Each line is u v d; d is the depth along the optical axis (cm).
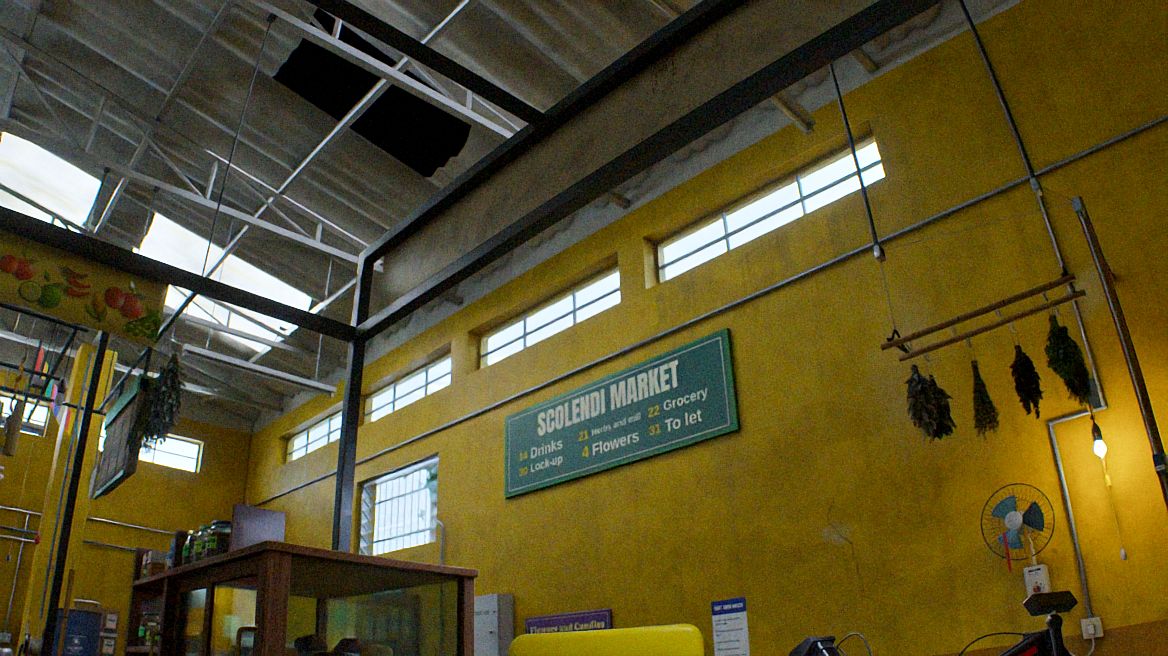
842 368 413.2
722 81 152.4
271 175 608.7
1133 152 324.2
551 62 510.9
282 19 392.5
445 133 551.2
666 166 563.2
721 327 483.1
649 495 485.3
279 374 550.2
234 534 227.2
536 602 529.3
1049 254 344.8
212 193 643.3
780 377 440.8
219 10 458.9
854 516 382.6
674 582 451.2
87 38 477.1
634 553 479.9
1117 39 341.4
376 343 815.2
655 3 255.3
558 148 187.4
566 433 552.9
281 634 117.9
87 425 318.9
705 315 491.4
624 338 542.9
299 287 734.0
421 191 618.5
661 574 459.9
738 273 485.6
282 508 884.5
